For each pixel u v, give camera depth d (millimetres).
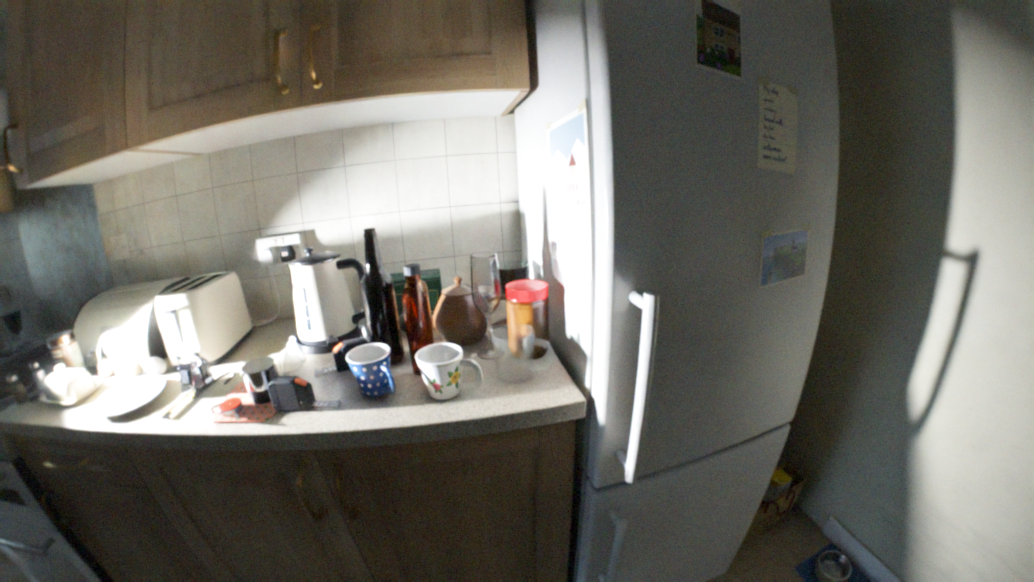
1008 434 402
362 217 1014
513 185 1074
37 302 783
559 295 750
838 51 800
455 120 992
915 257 692
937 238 618
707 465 678
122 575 556
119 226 832
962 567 428
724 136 486
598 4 407
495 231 1101
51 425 398
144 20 476
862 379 886
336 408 581
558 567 768
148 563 560
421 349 629
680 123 468
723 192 510
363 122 894
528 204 941
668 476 658
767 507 974
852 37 733
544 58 655
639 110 453
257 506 569
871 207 823
